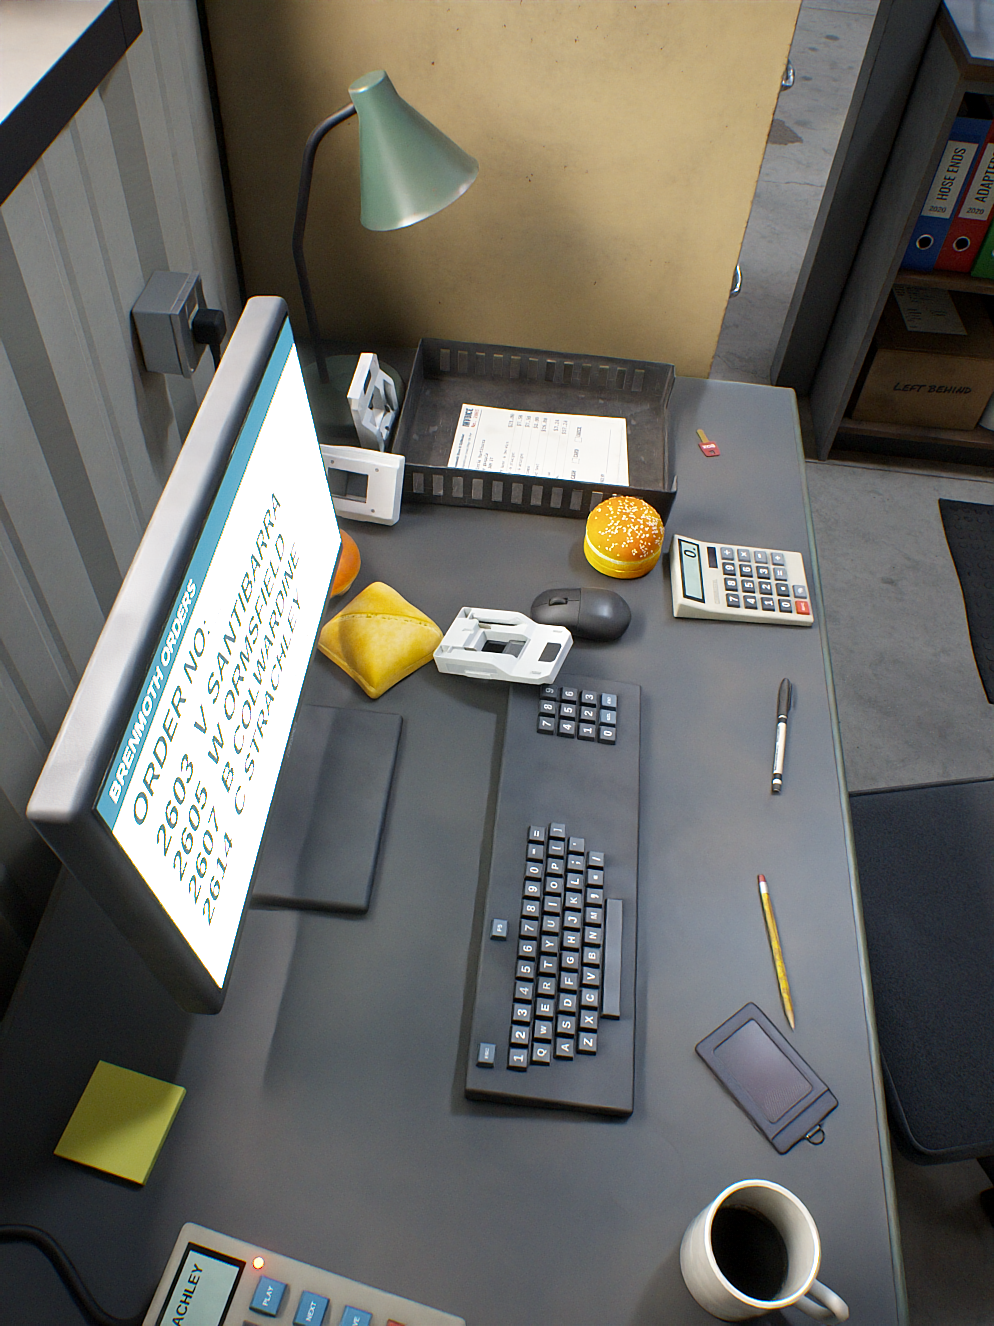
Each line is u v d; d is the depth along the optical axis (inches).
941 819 53.99
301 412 35.80
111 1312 29.25
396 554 48.43
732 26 45.27
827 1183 32.57
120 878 23.86
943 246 83.59
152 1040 34.13
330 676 43.85
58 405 37.83
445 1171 32.20
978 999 47.72
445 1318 28.61
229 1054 34.02
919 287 96.97
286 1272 28.25
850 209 89.39
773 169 135.67
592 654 45.41
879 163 86.02
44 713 39.19
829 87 153.36
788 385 104.21
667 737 42.92
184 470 28.39
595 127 49.35
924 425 96.68
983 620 87.19
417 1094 33.60
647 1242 31.26
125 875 24.00
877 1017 47.41
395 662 43.06
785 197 131.12
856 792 55.27
